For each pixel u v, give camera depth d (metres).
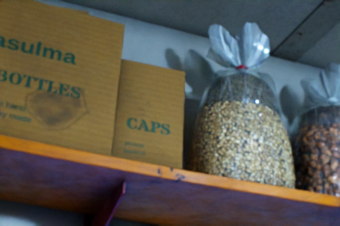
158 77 0.975
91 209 1.020
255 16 1.269
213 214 1.010
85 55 0.923
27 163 0.830
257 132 1.016
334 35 1.314
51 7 0.936
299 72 1.417
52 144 0.836
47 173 0.864
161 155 0.913
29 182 0.907
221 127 1.015
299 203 0.936
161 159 0.910
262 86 1.087
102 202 0.979
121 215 1.044
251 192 0.898
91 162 0.822
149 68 0.977
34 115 0.844
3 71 0.853
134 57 1.257
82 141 0.857
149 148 0.911
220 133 1.009
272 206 0.956
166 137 0.929
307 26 1.284
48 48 0.900
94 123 0.878
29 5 0.921
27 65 0.873
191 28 1.324
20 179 0.897
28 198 0.985
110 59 0.939
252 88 1.070
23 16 0.907
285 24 1.289
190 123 1.236
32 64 0.877
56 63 0.895
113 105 0.905
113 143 0.896
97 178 0.871
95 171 0.844
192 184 0.873
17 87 0.851
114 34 0.963
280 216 1.007
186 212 1.006
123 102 0.933
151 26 1.310
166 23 1.311
